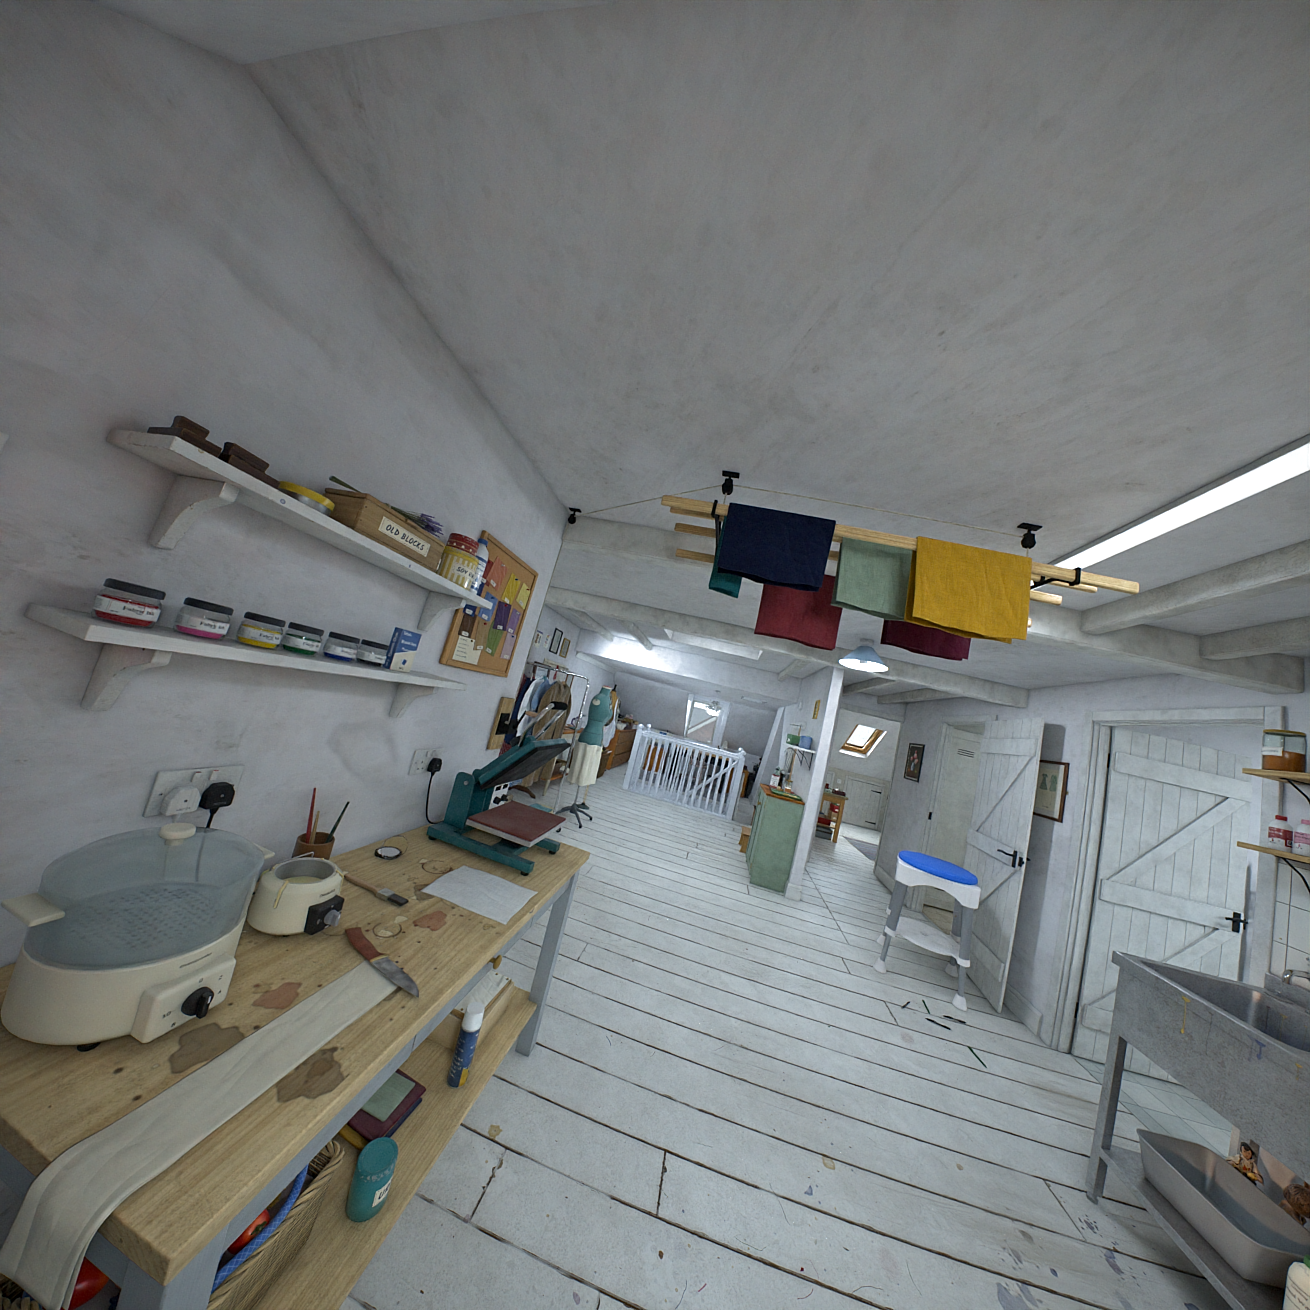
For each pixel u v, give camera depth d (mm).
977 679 3089
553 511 1869
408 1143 883
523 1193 986
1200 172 433
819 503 1397
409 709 1260
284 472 770
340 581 943
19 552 474
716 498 1543
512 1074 1318
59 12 389
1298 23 319
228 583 720
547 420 1312
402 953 781
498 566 1536
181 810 689
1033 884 2540
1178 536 1043
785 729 5859
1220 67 359
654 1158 1156
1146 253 523
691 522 1795
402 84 543
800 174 555
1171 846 2158
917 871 2649
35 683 510
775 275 707
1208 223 473
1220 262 505
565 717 4008
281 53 524
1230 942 2038
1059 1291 982
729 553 1096
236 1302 532
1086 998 2100
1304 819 1287
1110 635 1578
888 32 406
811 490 1336
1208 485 853
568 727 5502
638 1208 1016
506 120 566
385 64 524
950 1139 1422
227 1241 394
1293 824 1379
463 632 1422
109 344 507
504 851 1289
